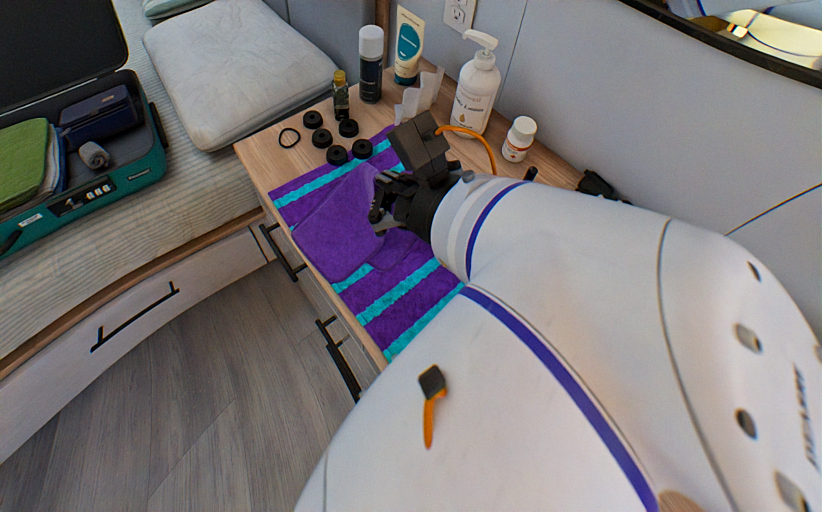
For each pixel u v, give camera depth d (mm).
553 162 604
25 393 677
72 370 731
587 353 140
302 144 649
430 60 841
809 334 144
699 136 402
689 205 434
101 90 914
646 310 132
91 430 783
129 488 727
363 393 171
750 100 349
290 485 716
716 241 144
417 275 448
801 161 335
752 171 367
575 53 535
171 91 922
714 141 389
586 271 159
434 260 466
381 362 359
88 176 742
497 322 157
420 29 700
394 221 349
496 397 134
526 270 176
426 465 126
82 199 629
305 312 989
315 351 896
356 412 155
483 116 626
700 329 122
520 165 604
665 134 439
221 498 710
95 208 675
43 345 669
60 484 740
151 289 780
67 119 779
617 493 124
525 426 128
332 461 142
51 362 681
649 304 132
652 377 125
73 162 783
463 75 609
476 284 189
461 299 184
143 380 835
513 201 235
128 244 699
